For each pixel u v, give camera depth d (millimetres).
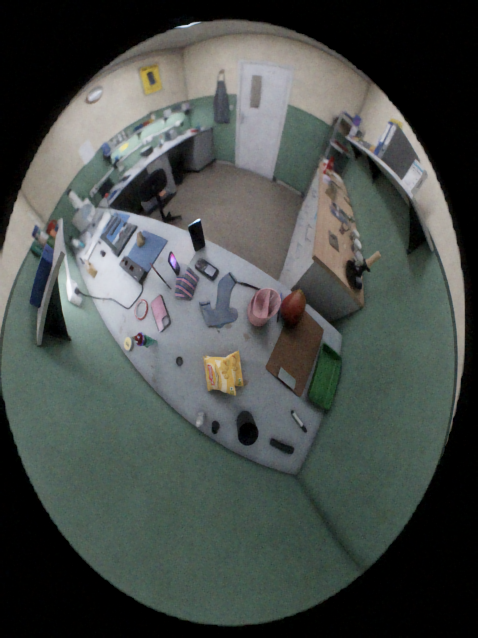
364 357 339
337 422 356
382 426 144
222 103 855
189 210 1721
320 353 491
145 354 508
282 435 446
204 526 117
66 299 272
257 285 577
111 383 290
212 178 1943
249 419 398
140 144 895
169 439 306
